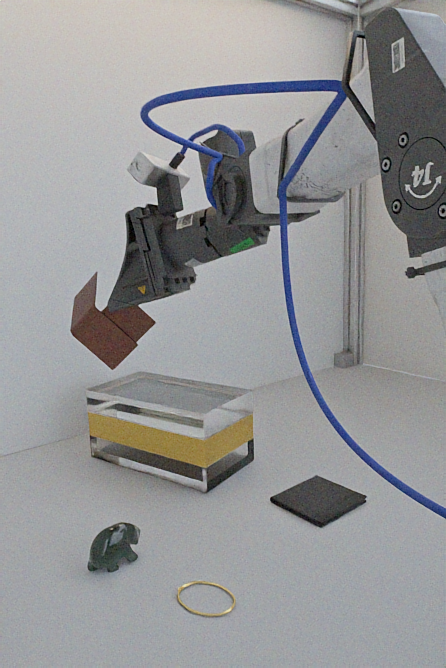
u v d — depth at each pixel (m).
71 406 1.015
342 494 0.753
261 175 0.444
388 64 0.275
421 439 0.958
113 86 0.987
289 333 1.355
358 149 0.335
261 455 0.913
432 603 0.544
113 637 0.513
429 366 1.332
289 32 1.230
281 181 0.396
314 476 0.810
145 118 0.395
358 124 0.331
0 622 0.538
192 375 1.183
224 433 0.808
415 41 0.257
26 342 0.947
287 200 0.419
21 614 0.548
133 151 1.028
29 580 0.602
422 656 0.478
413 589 0.566
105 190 1.003
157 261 0.571
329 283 1.425
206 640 0.505
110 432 0.883
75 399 1.019
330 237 1.404
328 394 1.232
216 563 0.621
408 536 0.662
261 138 1.219
